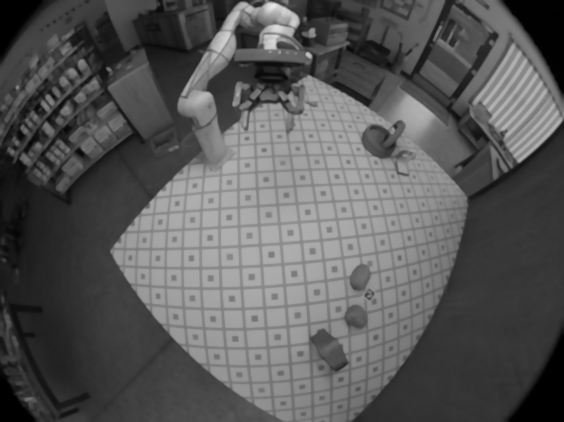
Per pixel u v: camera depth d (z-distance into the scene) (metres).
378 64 2.540
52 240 1.440
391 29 1.866
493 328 0.240
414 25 1.487
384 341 0.568
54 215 1.553
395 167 0.811
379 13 1.723
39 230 1.469
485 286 0.389
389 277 0.651
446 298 0.578
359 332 0.587
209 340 0.578
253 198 0.749
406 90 2.297
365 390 0.498
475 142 1.970
